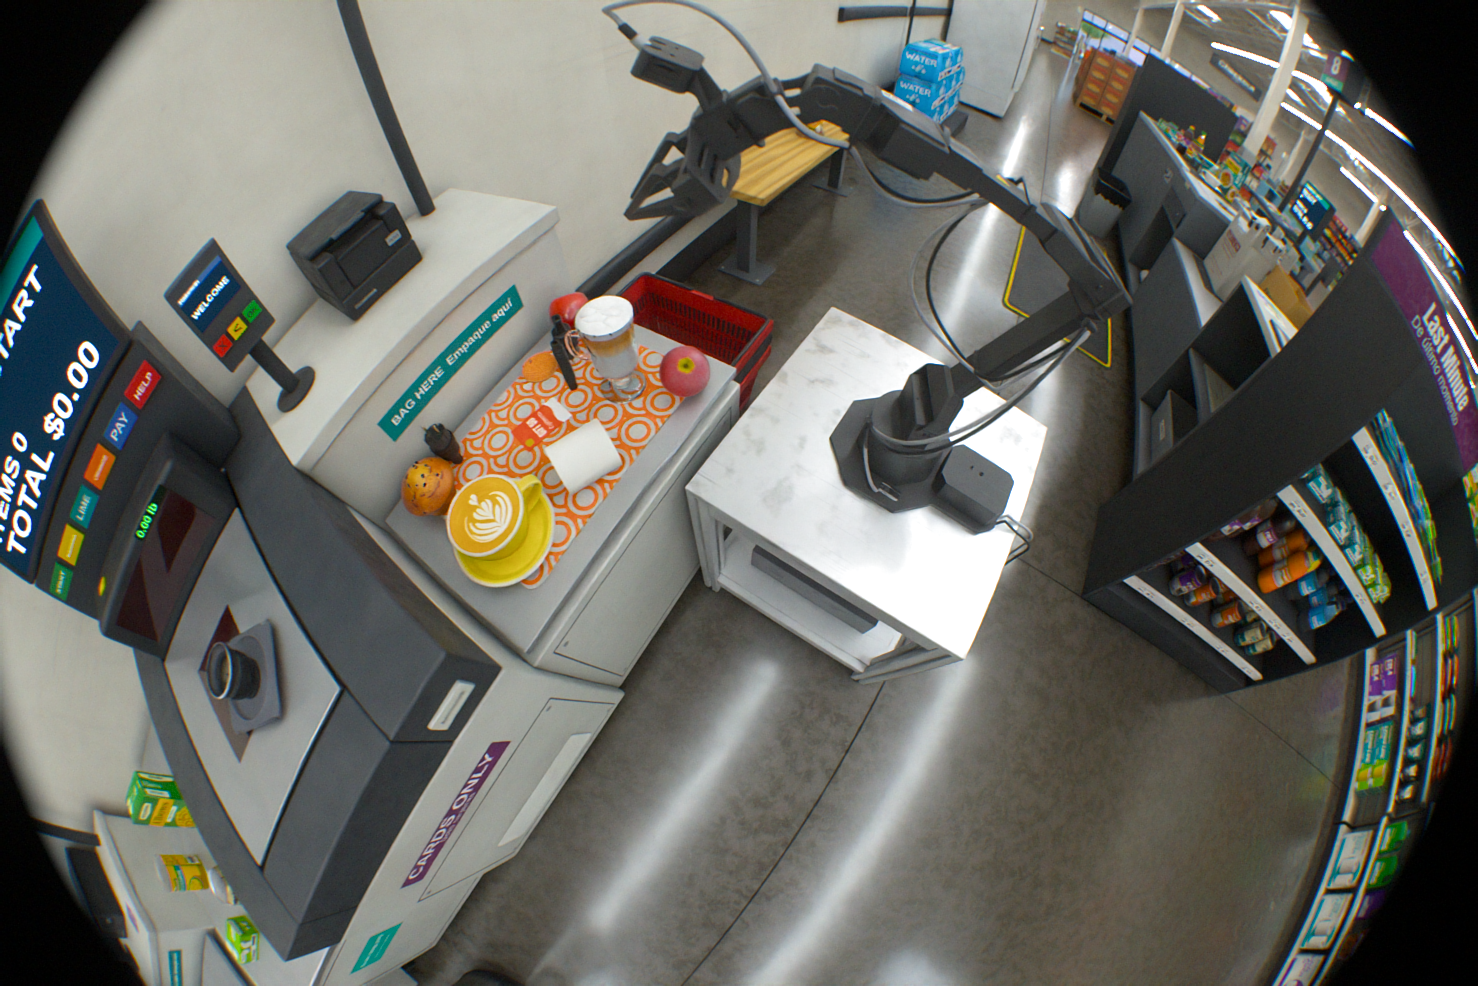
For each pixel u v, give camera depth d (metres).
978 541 0.665
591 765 1.029
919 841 0.934
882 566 0.651
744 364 1.158
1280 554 0.654
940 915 0.833
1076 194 2.369
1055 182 2.412
